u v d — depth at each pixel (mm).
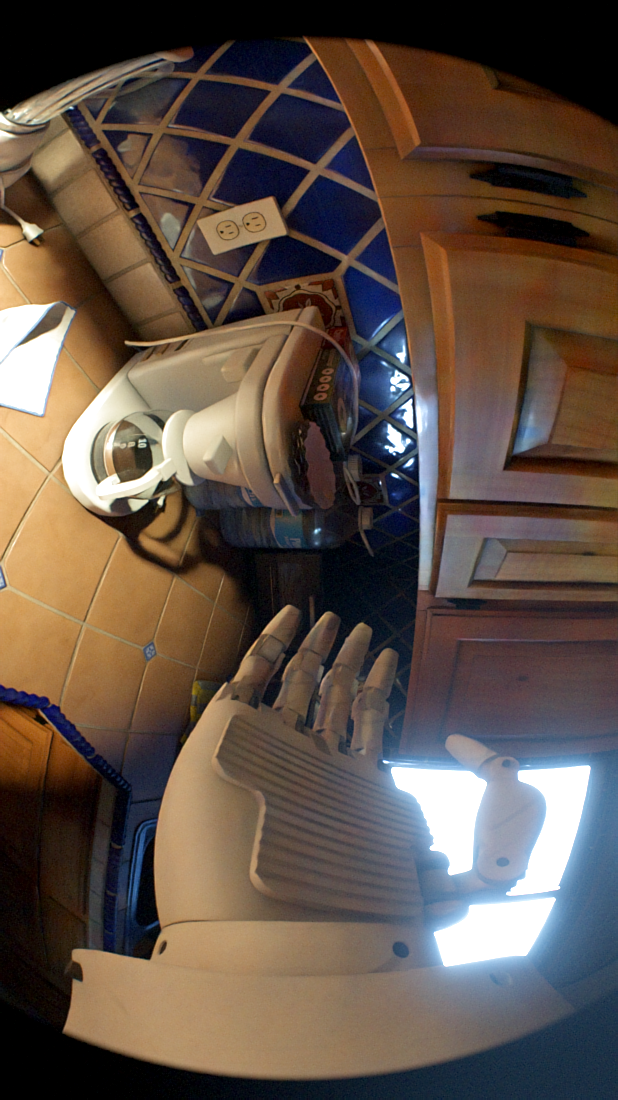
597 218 62
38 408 351
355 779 88
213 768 66
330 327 454
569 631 492
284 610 172
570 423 198
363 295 390
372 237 298
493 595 504
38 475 374
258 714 106
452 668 588
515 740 600
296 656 164
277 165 201
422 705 631
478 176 71
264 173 214
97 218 256
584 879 469
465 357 179
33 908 334
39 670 377
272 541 800
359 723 147
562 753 559
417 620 603
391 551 1088
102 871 401
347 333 409
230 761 69
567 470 242
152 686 602
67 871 413
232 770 66
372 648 1166
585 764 765
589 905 367
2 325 251
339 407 360
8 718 663
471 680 582
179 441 406
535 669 534
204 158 184
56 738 624
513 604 536
